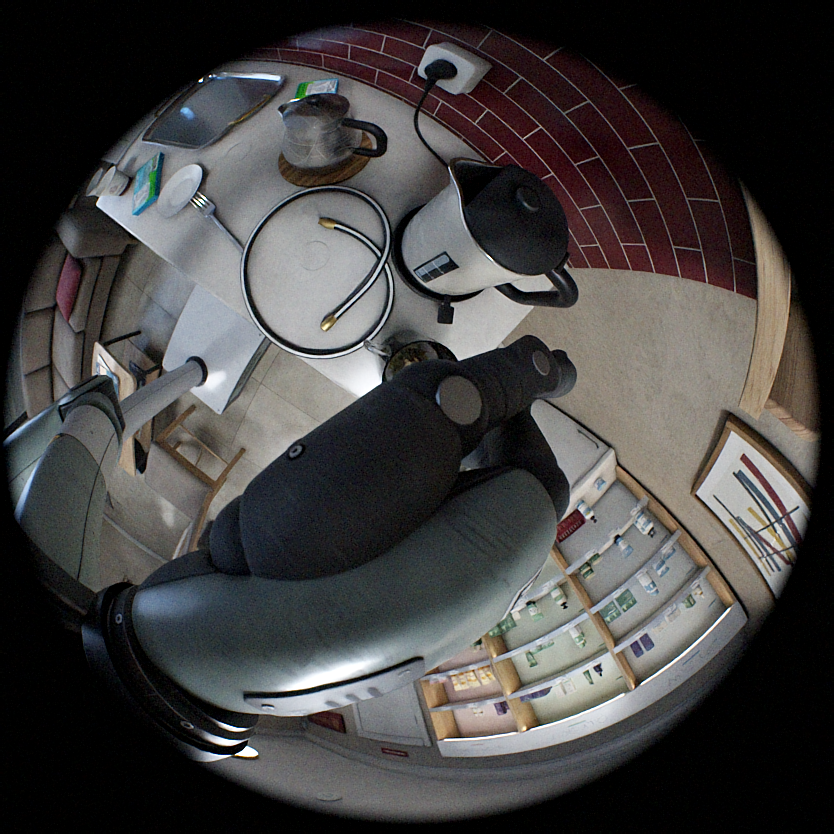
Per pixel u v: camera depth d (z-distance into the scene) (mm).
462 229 149
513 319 402
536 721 374
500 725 471
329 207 248
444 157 223
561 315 561
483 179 147
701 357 185
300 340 346
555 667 643
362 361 388
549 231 139
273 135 130
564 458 1157
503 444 74
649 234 134
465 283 240
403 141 196
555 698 462
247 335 791
